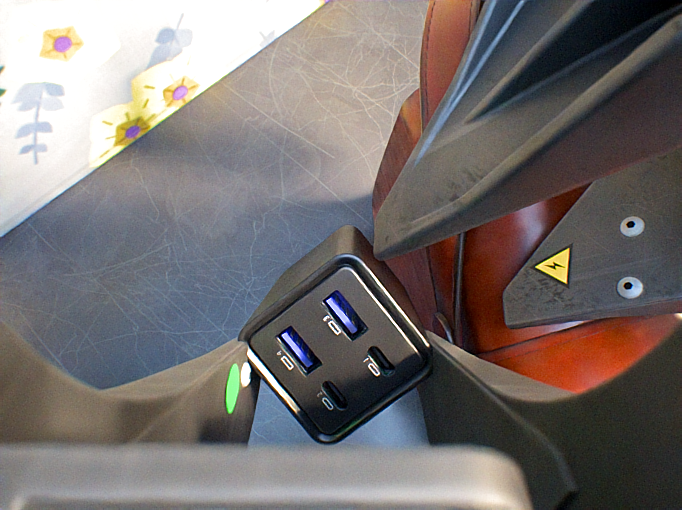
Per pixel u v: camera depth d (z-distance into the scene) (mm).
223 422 108
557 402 62
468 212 96
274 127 391
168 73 360
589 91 71
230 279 356
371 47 412
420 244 109
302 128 391
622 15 81
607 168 81
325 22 420
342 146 386
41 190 360
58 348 343
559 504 61
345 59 409
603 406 52
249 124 392
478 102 107
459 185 102
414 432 326
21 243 365
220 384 104
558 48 88
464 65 110
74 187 377
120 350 342
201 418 92
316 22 420
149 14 310
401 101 398
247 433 132
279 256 361
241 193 375
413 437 325
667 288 127
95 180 379
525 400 72
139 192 376
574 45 87
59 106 315
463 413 101
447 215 100
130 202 374
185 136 389
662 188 137
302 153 385
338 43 414
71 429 52
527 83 95
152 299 352
